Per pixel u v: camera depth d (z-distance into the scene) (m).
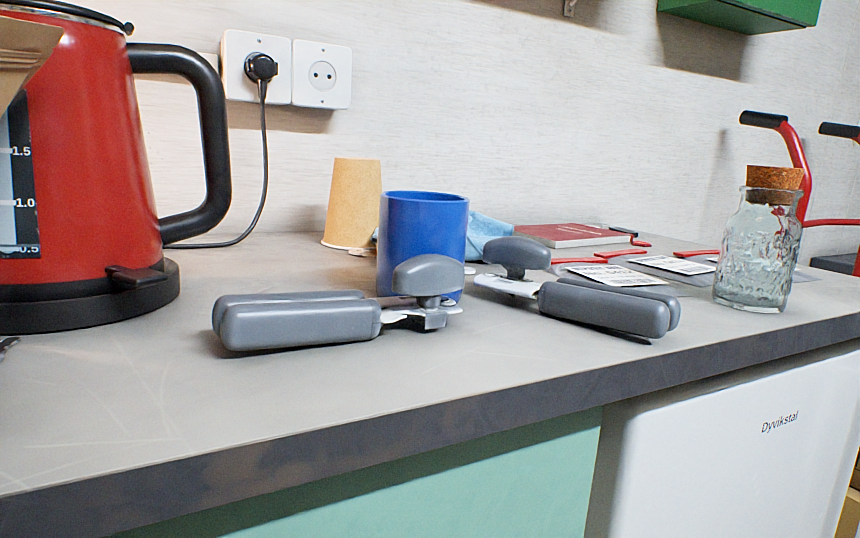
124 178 0.408
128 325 0.398
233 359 0.352
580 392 0.375
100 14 0.386
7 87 0.322
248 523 0.306
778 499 0.654
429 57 0.860
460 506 0.388
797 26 1.122
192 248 0.654
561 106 1.016
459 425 0.326
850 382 0.679
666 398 0.491
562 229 0.928
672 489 0.525
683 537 0.558
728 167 1.318
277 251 0.671
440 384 0.336
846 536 1.113
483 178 0.966
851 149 1.596
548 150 1.025
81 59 0.375
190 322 0.413
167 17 0.672
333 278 0.564
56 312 0.372
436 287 0.414
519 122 0.976
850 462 0.743
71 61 0.370
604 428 0.499
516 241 0.519
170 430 0.266
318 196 0.822
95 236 0.391
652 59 1.105
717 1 0.982
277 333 0.354
